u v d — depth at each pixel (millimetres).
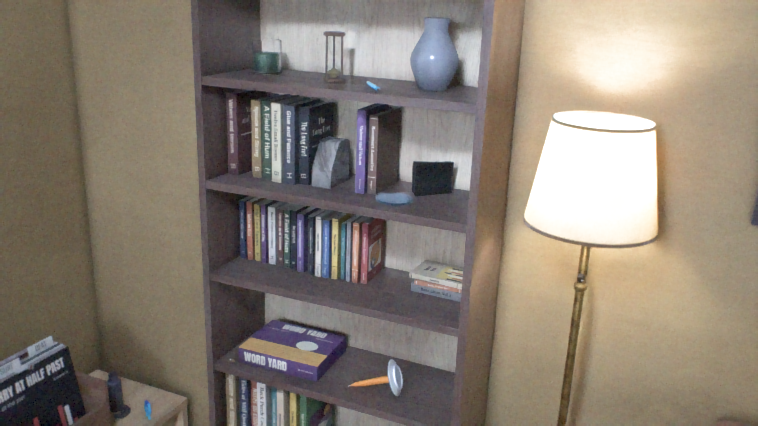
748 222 1638
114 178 2423
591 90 1701
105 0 2231
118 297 2575
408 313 1763
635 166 1456
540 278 1885
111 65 2292
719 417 1789
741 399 1754
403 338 2094
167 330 2517
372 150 1781
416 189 1806
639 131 1446
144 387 2562
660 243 1732
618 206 1461
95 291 2616
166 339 2532
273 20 1984
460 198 1808
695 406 1807
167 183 2331
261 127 1884
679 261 1725
